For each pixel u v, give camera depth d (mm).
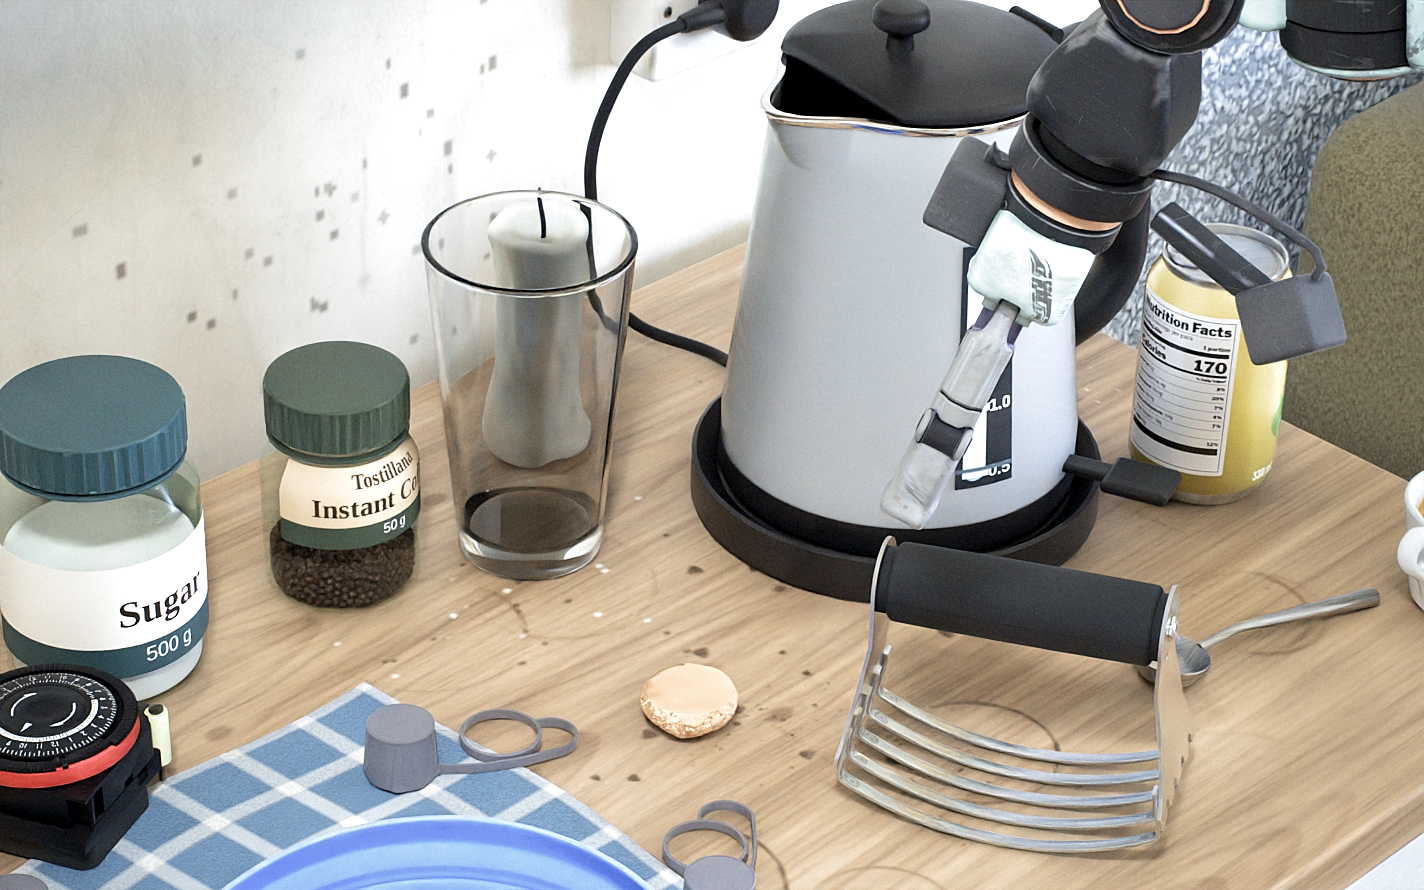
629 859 1276
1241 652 1407
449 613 1415
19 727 1256
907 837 1296
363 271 1546
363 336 1563
